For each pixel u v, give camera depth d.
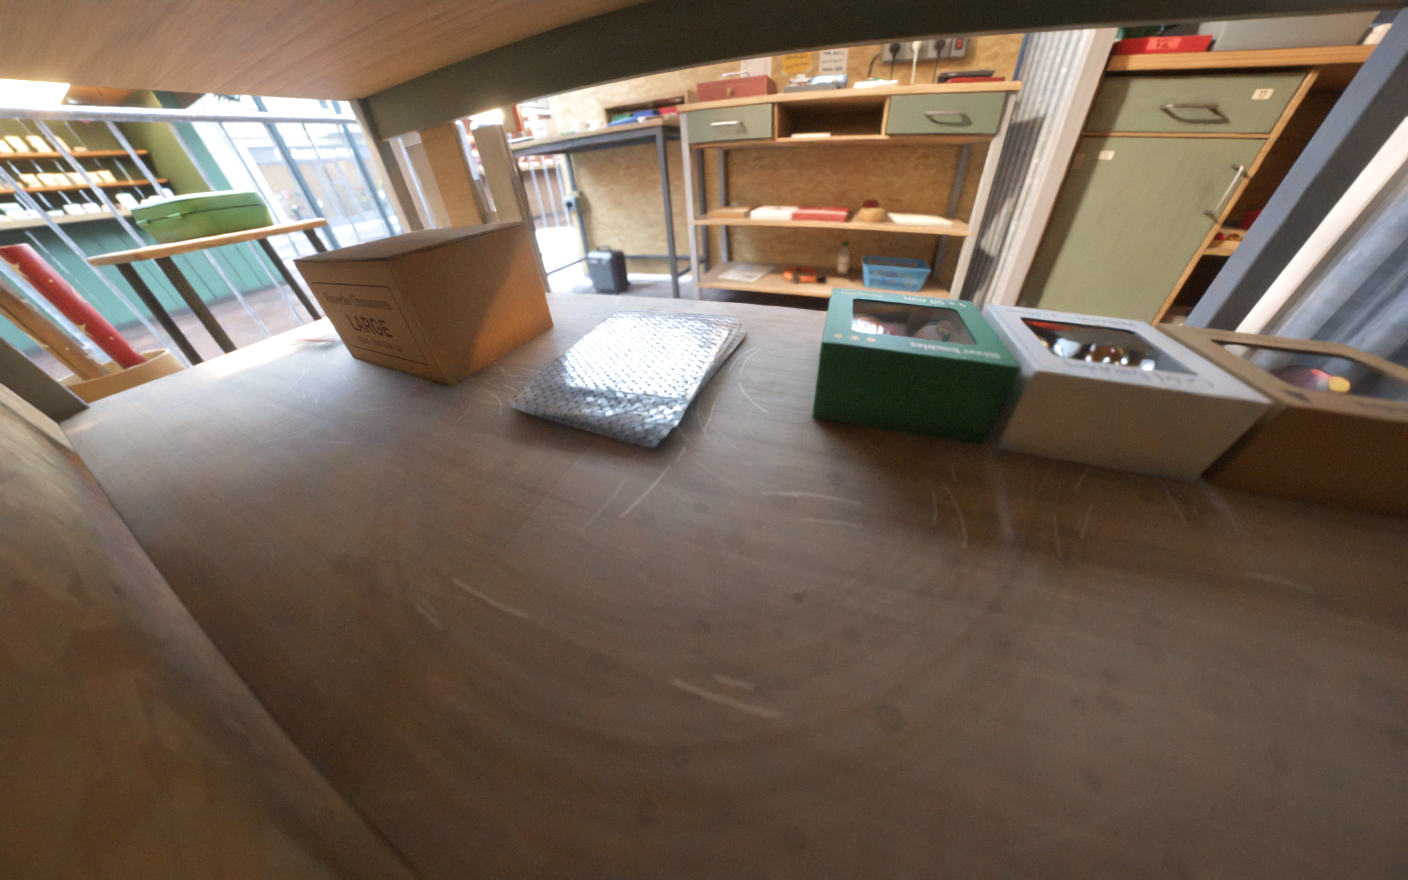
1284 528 0.161
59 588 0.131
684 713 0.127
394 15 0.331
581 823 0.102
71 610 0.124
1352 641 0.117
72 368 0.653
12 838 0.053
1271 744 0.098
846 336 0.244
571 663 0.143
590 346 0.405
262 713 0.161
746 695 0.131
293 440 0.289
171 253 0.507
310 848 0.100
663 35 0.389
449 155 0.607
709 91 1.347
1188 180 0.919
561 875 0.092
